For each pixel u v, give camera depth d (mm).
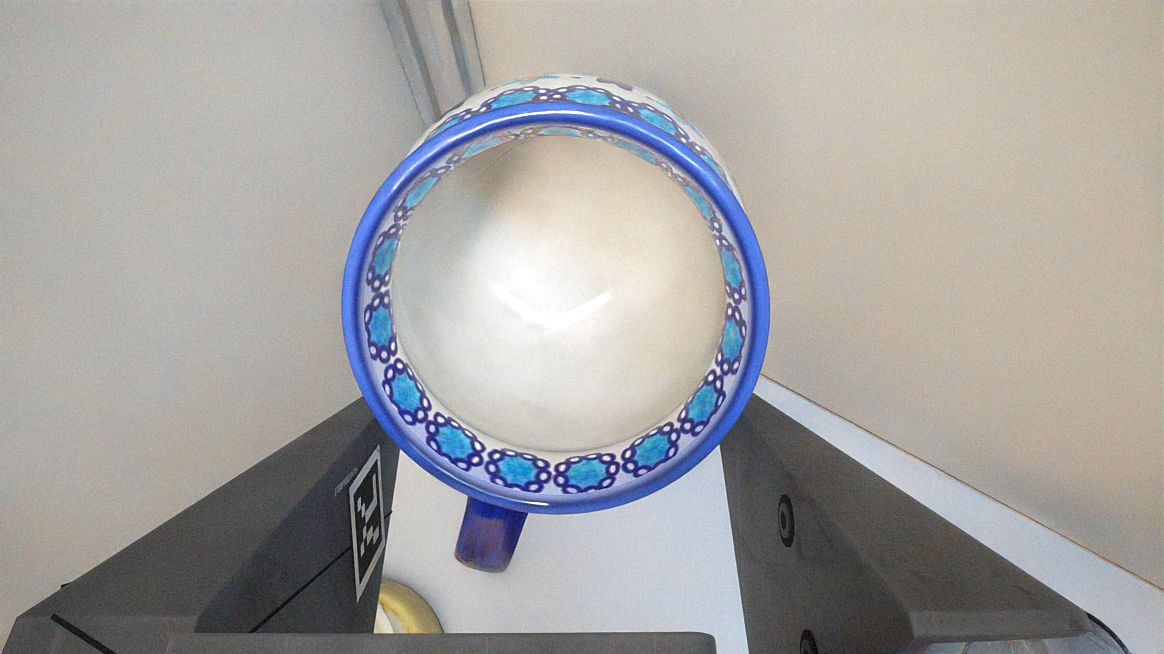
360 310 140
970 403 315
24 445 190
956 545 93
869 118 197
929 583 84
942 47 165
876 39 173
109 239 183
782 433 139
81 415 205
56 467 206
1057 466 325
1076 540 393
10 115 144
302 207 254
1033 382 273
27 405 185
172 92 178
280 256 257
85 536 233
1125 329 218
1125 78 148
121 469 234
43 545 217
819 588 105
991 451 348
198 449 270
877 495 110
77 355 192
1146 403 246
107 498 234
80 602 80
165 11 165
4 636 220
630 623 387
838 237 256
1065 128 167
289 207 247
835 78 191
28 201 157
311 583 112
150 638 75
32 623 76
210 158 201
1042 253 208
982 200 202
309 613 111
